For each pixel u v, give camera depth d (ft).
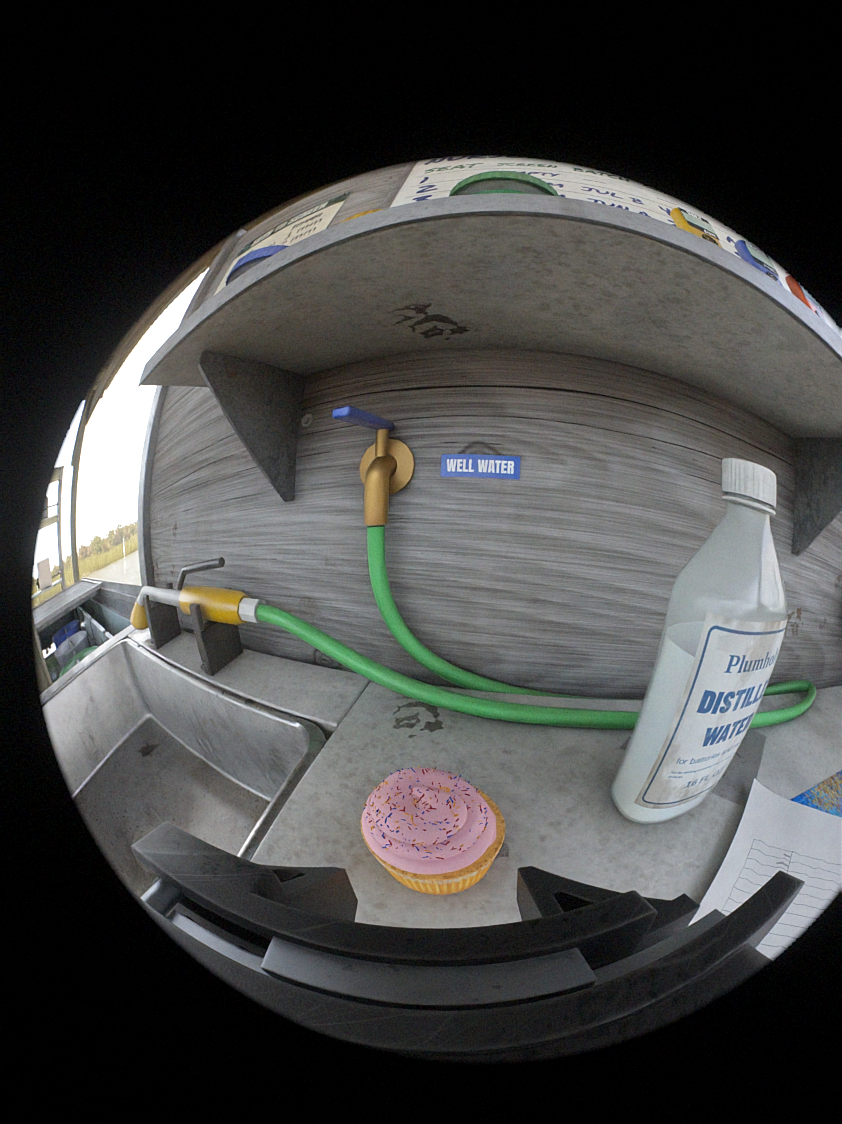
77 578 2.453
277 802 0.475
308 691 0.850
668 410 0.692
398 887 0.365
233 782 0.906
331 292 0.305
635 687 0.970
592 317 0.438
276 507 0.911
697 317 0.285
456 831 0.338
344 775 0.590
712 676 0.368
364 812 0.389
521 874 0.228
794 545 0.720
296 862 0.356
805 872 0.164
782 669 0.881
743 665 0.352
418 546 0.907
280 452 0.765
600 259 0.218
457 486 0.843
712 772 0.431
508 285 0.356
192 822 0.605
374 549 0.831
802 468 0.588
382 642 1.016
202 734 0.865
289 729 0.726
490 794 0.588
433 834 0.323
